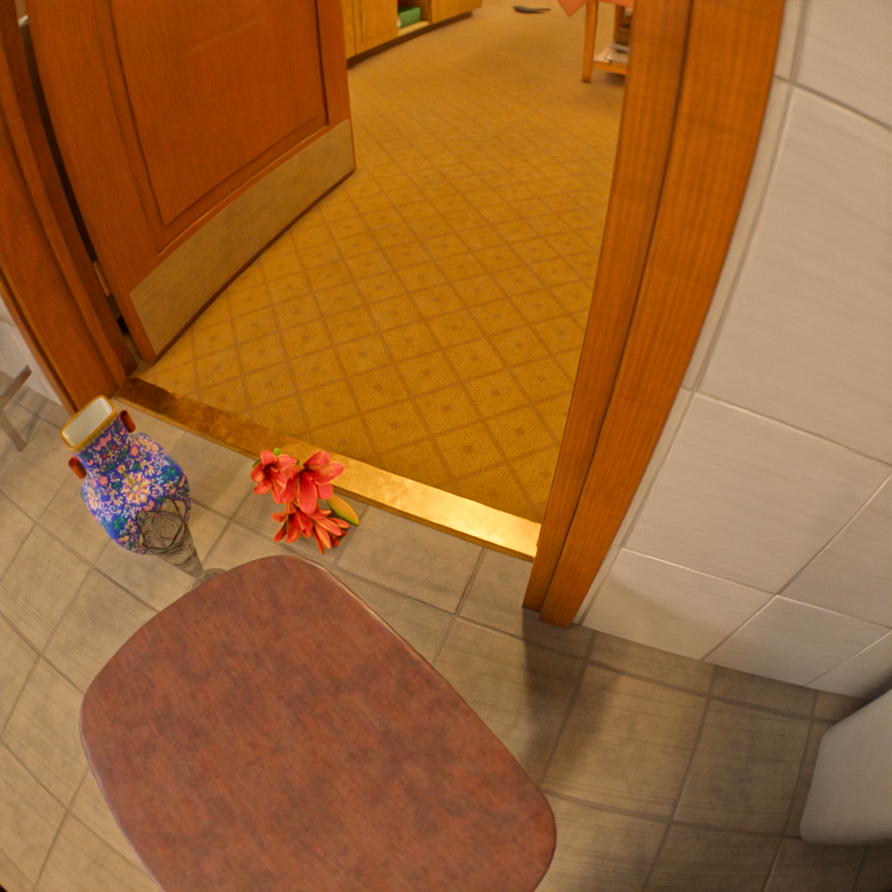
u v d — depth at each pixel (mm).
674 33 226
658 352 387
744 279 327
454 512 937
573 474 549
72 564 864
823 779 578
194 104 964
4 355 1071
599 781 667
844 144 226
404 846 359
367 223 1482
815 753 644
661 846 595
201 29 863
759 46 201
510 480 977
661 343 380
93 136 760
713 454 455
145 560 877
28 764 617
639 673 764
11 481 971
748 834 583
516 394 1095
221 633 466
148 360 1155
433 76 2389
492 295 1278
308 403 1087
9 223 698
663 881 557
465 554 894
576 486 562
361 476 981
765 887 517
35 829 542
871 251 263
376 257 1377
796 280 308
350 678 446
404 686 441
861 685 651
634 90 264
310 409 1077
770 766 646
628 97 270
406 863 349
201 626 468
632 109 274
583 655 787
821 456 400
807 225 277
